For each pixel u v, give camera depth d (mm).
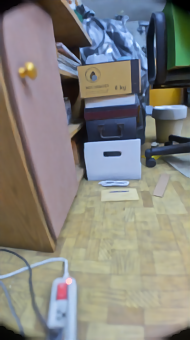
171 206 590
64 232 530
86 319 295
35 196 374
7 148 323
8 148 323
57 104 481
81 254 447
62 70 546
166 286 339
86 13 910
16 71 280
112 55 921
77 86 924
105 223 549
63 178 512
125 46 907
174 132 1203
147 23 2025
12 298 339
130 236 488
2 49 249
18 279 386
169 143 1112
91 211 614
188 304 293
